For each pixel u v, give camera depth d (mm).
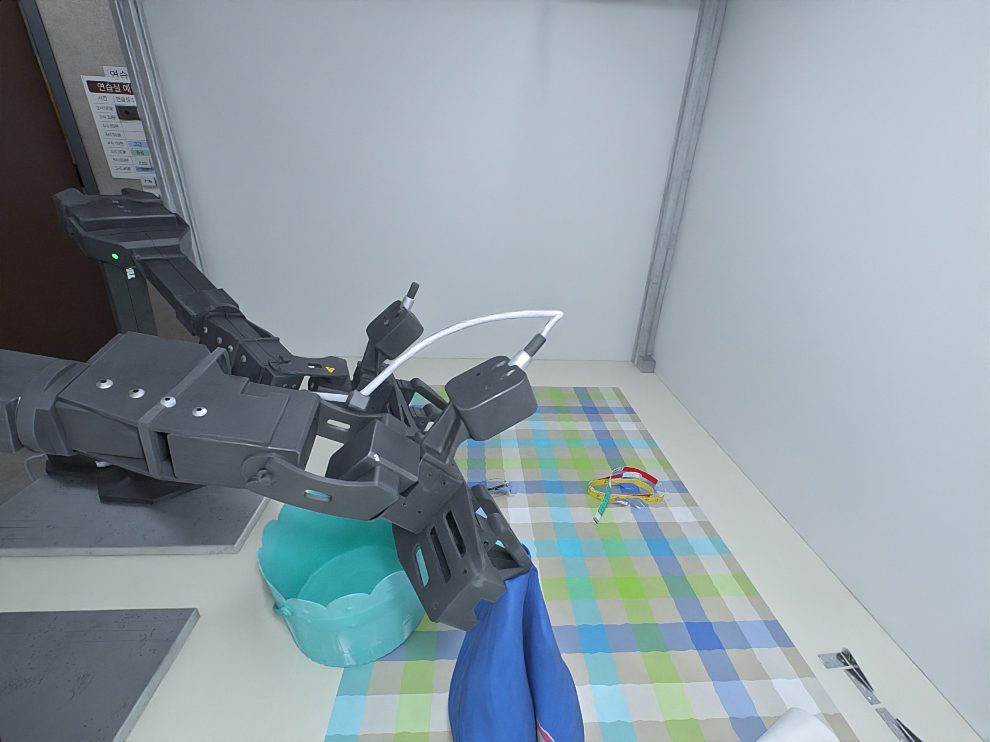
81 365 209
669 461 830
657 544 641
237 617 513
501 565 317
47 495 657
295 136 973
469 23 902
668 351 1116
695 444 887
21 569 559
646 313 1163
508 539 288
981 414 435
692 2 907
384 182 1024
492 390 254
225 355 248
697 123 971
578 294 1171
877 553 543
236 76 919
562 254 1121
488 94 958
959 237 457
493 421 253
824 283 629
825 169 630
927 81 491
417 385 494
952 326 462
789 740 371
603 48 933
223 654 474
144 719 417
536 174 1035
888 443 531
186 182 1001
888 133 536
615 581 580
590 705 442
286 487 220
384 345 404
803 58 675
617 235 1108
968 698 443
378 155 999
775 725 391
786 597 569
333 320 1164
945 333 469
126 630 477
